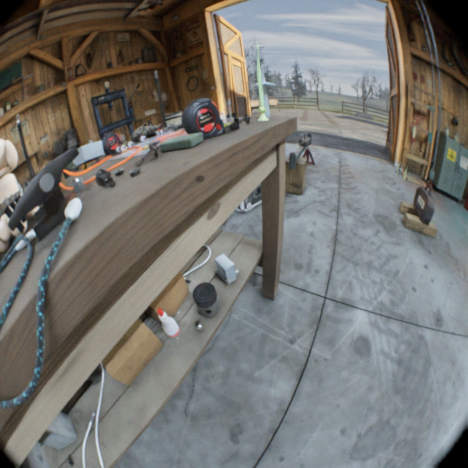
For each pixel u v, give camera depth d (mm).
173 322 544
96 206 156
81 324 140
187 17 2275
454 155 964
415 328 561
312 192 1757
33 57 801
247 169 378
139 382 439
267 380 643
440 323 479
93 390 394
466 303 404
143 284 210
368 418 374
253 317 889
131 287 195
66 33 1021
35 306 73
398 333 595
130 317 199
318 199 1642
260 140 313
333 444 353
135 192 159
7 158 127
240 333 834
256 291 1006
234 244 874
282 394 583
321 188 1805
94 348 154
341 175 2028
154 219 161
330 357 650
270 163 488
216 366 723
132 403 383
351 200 1564
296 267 1085
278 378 640
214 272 747
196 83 3431
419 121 1480
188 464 382
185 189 186
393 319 662
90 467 163
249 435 473
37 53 799
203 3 1937
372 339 638
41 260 101
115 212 134
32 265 98
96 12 967
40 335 65
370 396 445
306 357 682
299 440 415
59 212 147
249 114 5162
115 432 297
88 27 1306
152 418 357
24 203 96
